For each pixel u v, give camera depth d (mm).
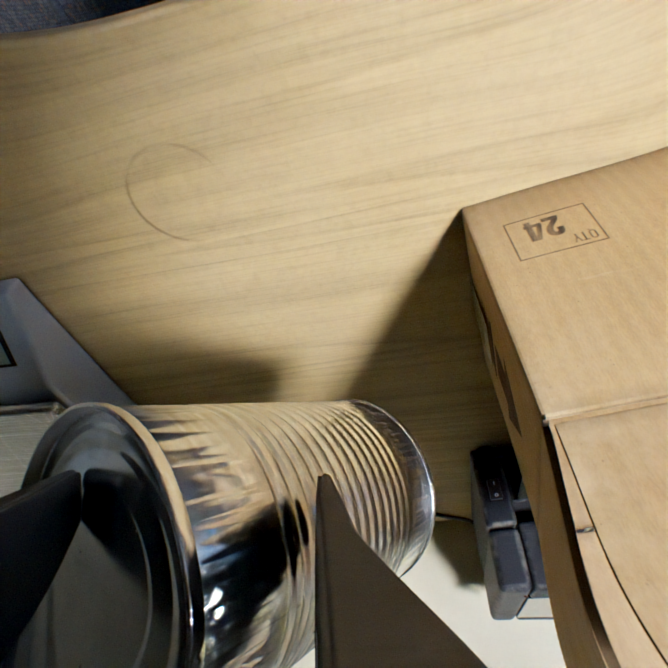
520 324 179
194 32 185
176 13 180
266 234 268
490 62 193
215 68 197
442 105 208
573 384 152
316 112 212
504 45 187
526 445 213
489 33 184
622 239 188
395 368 376
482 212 239
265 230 266
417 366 373
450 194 245
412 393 407
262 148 227
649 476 121
